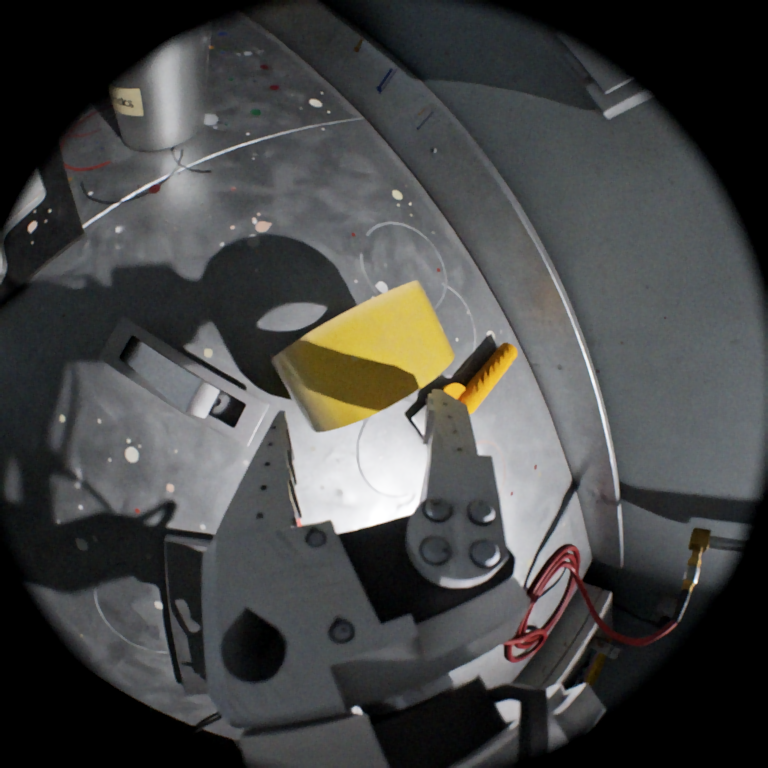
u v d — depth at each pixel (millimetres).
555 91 128
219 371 183
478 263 305
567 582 434
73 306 128
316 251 220
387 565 52
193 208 171
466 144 207
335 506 219
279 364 143
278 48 194
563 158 173
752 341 112
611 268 211
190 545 154
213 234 180
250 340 195
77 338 131
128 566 137
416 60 175
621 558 413
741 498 162
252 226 195
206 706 136
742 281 101
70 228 117
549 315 279
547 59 108
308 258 217
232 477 184
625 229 175
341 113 235
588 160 158
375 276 245
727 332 134
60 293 121
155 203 155
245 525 60
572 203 199
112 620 118
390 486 243
